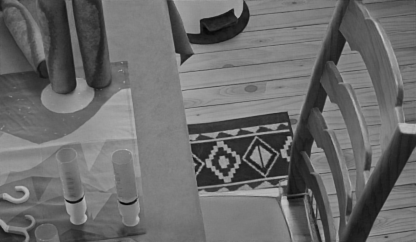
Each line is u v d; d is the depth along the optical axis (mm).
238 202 2350
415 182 3073
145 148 2137
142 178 2075
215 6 3541
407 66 3462
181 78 3465
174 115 2197
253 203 2346
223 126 3278
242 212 2323
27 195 2040
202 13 3548
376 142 3204
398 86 1827
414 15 3665
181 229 1969
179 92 2245
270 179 3101
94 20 2154
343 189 2041
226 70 3485
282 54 3534
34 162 2119
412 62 3476
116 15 2471
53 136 2174
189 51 2695
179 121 2181
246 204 2343
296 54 3531
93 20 2153
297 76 3447
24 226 1992
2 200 2045
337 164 2095
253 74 3464
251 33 3625
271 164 3146
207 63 3516
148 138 2158
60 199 2041
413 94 3359
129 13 2474
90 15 2142
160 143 2144
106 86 2283
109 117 2209
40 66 2270
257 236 2269
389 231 2940
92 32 2171
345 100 2067
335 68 2132
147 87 2275
